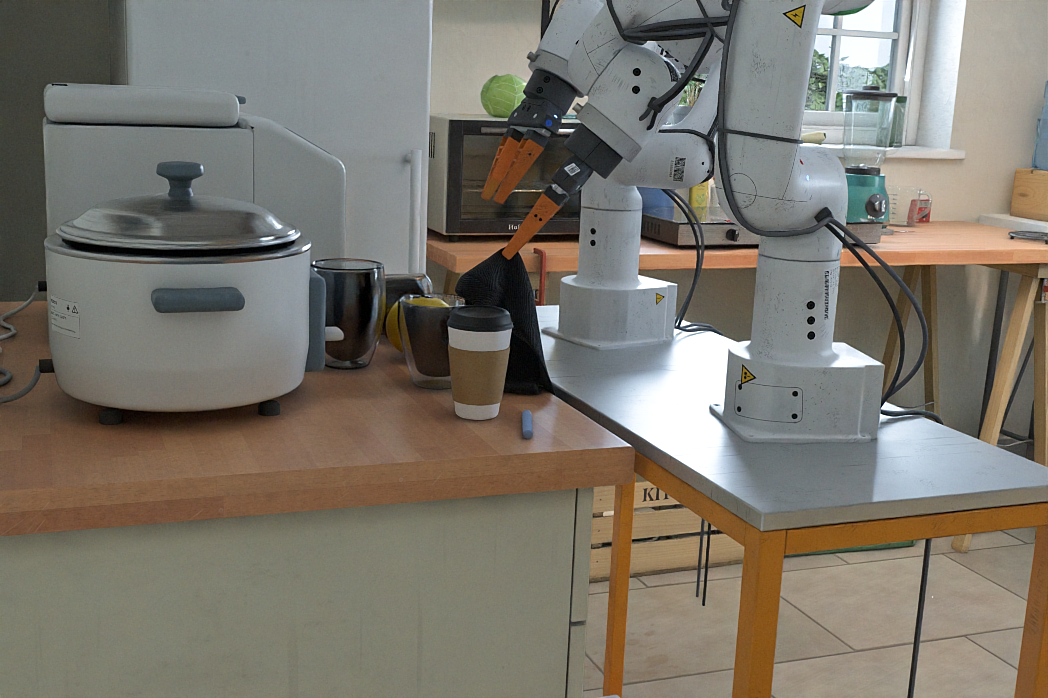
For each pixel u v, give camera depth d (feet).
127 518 3.381
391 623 3.797
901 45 13.054
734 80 3.626
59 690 3.483
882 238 11.071
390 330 4.882
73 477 3.378
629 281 5.323
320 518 3.644
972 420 13.676
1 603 3.376
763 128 3.587
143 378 3.779
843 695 8.651
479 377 4.036
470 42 10.818
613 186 5.226
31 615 3.411
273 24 7.993
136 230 3.781
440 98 10.830
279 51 8.042
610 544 10.574
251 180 5.011
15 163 9.757
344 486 3.579
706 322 12.238
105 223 3.830
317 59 8.136
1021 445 13.931
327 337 4.296
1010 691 8.810
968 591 10.548
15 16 9.537
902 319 12.562
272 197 5.058
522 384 4.457
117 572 3.469
